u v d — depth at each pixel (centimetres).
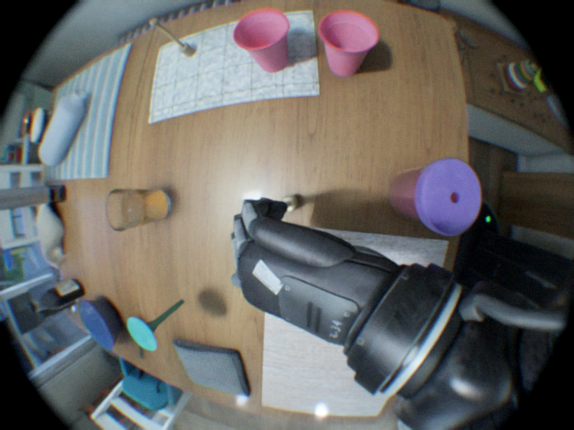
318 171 28.1
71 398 89.0
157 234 34.2
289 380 34.3
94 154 34.9
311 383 33.6
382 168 26.5
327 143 27.3
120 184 34.5
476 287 6.2
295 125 27.7
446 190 15.7
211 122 29.6
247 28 20.0
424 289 6.1
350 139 26.7
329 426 128.0
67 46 50.0
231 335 34.7
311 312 9.3
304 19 24.2
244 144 29.2
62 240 42.6
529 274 36.3
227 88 28.0
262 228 10.6
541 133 38.6
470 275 66.6
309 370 33.1
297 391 34.5
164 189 32.6
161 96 30.0
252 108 28.3
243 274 11.8
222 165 30.3
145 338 20.5
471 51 40.9
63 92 35.8
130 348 42.8
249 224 11.3
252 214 11.9
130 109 31.9
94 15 40.0
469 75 43.4
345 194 27.9
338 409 33.9
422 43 21.8
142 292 37.4
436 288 6.0
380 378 5.6
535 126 39.0
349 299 8.2
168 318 37.1
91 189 36.7
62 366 94.7
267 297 11.1
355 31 19.4
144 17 54.7
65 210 40.5
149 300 37.3
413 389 5.1
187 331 36.6
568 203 36.9
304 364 33.0
